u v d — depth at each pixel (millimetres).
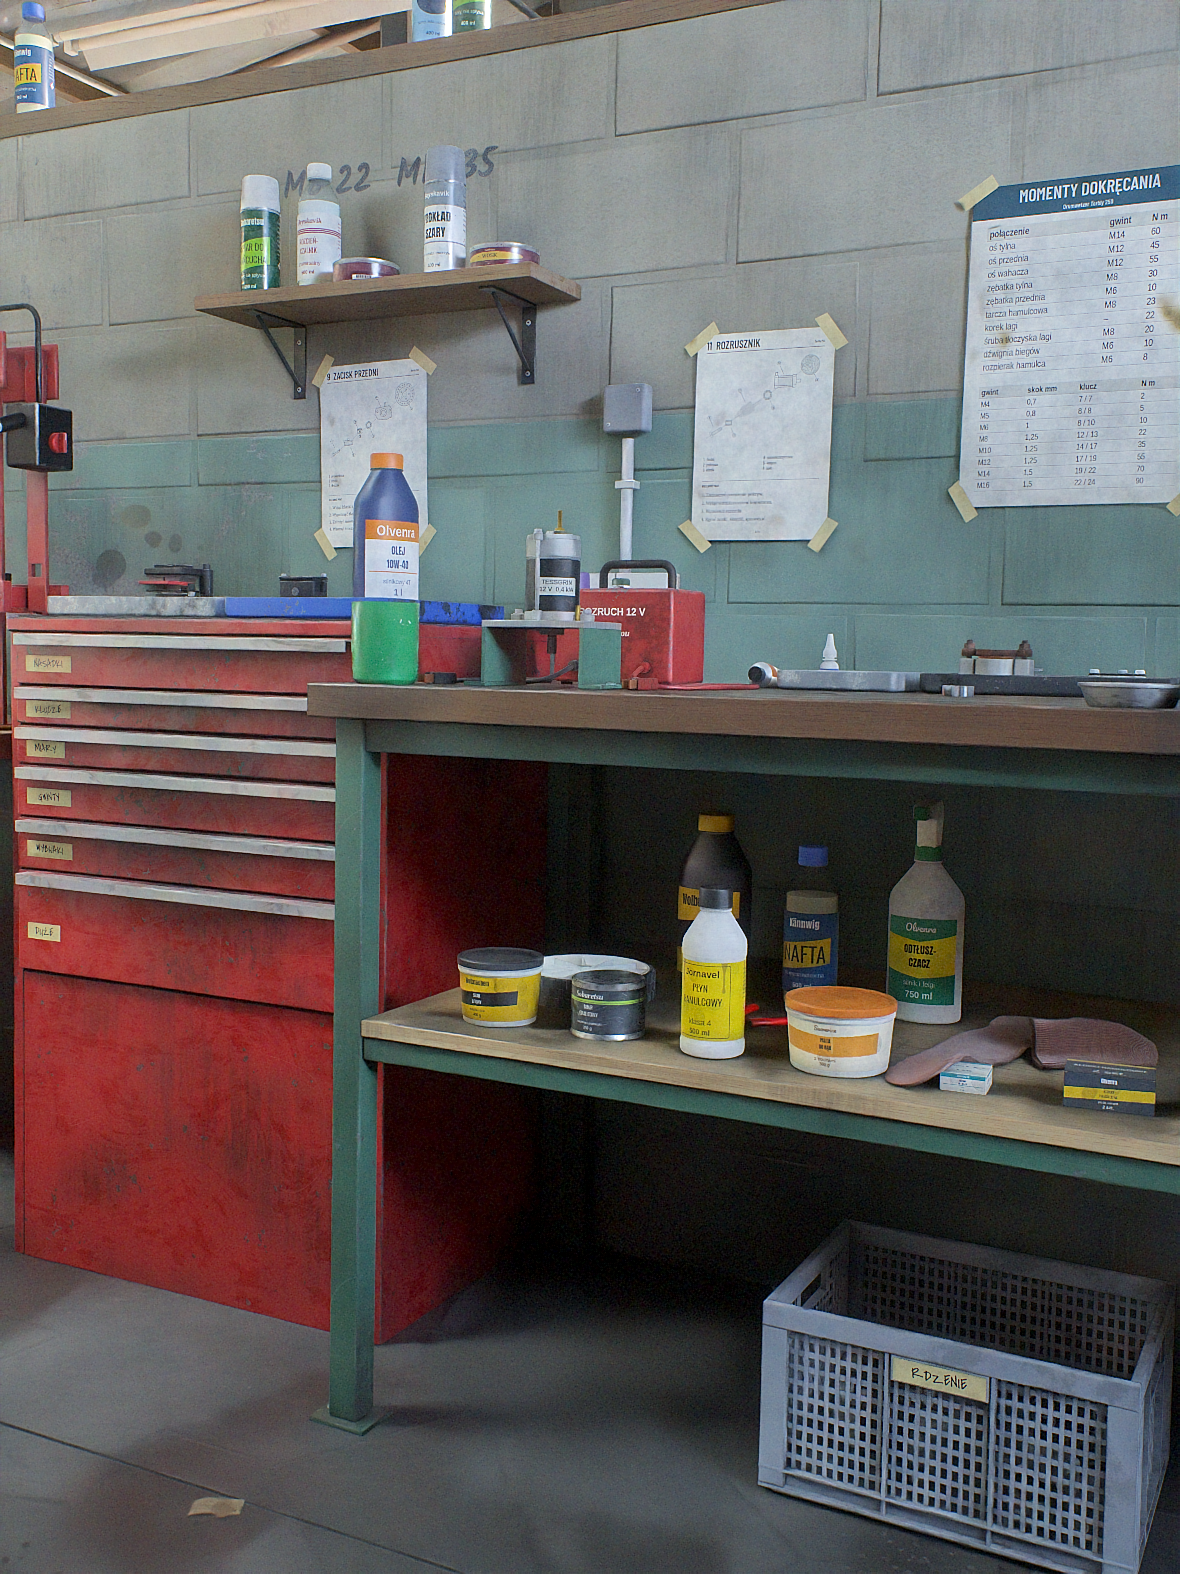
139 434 2799
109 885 2244
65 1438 1866
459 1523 1698
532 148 2409
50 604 2366
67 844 2308
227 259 2686
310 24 4032
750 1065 1686
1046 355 2076
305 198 2604
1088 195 2042
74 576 2891
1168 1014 1981
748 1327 2201
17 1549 1642
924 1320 1970
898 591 2191
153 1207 2291
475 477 2492
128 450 2813
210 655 2164
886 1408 1695
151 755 2224
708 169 2281
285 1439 1869
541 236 2410
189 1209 2260
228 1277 2234
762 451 2265
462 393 2492
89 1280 2323
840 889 2258
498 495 2474
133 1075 2293
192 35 4185
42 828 2296
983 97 2099
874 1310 2269
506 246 2298
